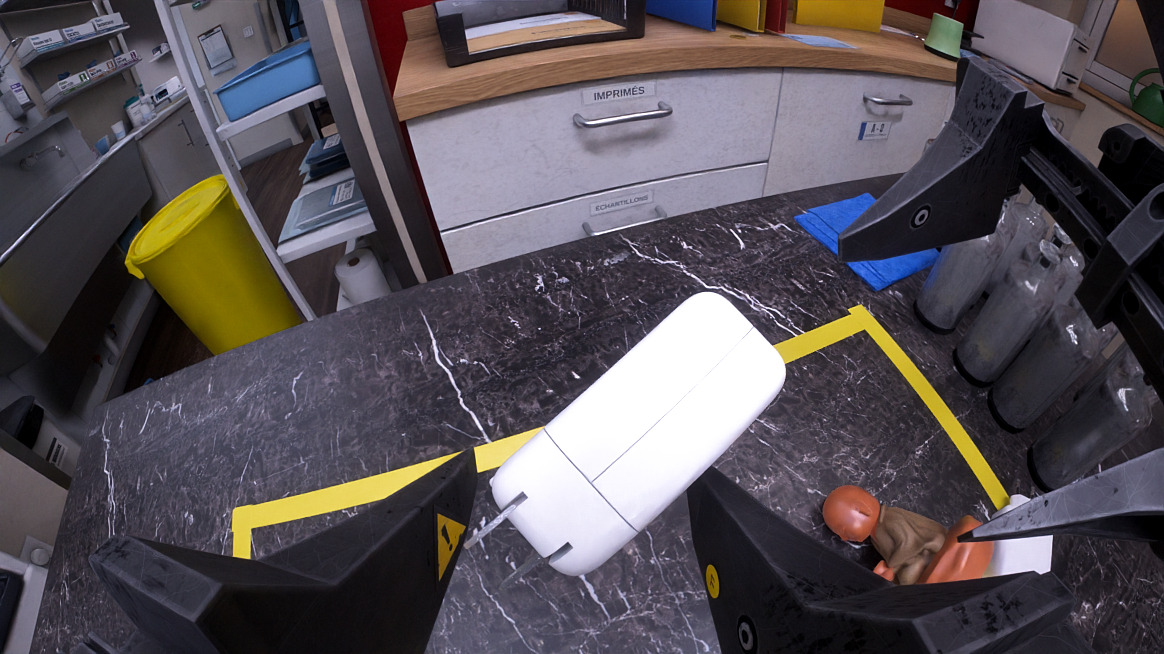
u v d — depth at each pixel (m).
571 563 0.075
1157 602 0.120
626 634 0.223
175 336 1.493
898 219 0.100
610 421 0.081
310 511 0.279
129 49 2.437
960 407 0.298
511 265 0.457
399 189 0.792
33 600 0.235
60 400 0.788
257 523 0.268
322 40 0.538
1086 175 0.064
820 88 0.535
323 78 0.585
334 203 1.011
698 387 0.082
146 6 2.249
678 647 0.214
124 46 1.224
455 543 0.088
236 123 0.664
